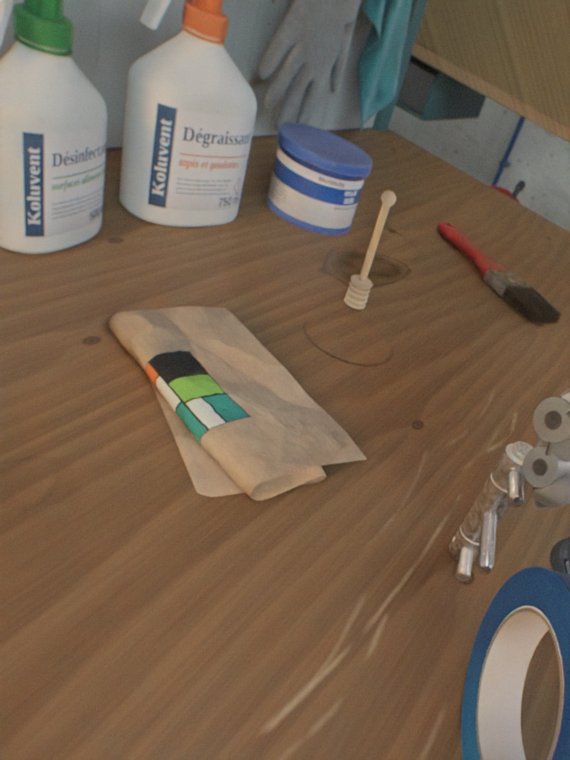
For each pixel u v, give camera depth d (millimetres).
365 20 894
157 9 466
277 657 313
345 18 758
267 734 284
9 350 388
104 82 589
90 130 447
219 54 512
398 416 500
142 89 494
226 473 384
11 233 446
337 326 562
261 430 398
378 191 864
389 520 413
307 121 816
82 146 447
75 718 257
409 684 331
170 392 396
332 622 340
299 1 697
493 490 371
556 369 677
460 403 551
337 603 350
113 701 268
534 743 335
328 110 939
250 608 326
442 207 922
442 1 1779
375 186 874
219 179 573
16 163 417
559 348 720
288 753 281
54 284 451
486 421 546
